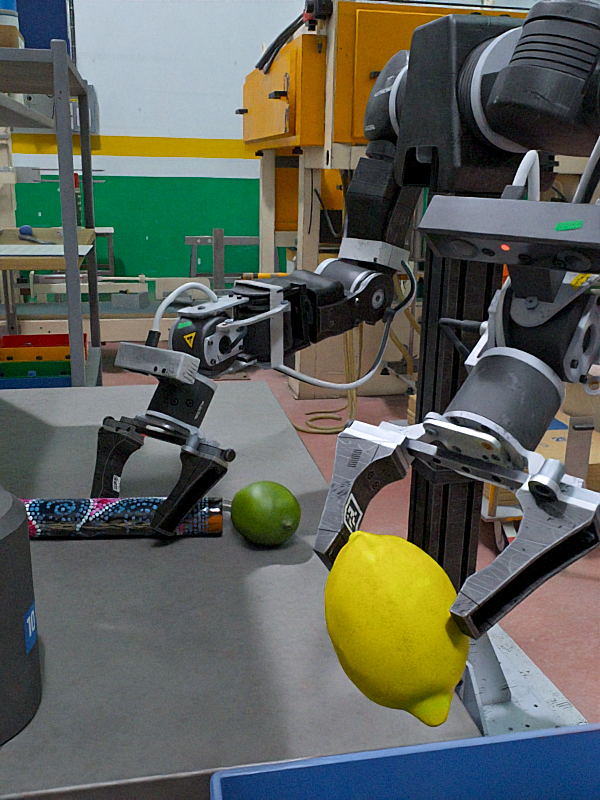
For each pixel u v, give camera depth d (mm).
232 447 1038
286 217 4990
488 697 961
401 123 825
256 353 863
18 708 507
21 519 496
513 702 970
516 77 612
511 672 1028
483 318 827
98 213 6356
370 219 918
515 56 627
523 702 971
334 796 332
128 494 885
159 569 723
